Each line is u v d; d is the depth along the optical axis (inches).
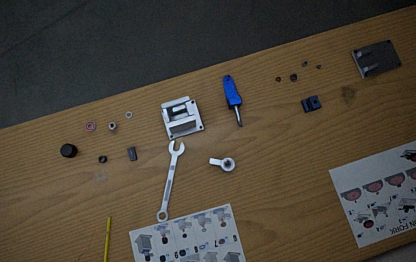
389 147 35.13
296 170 34.35
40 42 72.32
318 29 74.81
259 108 35.61
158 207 33.20
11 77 70.50
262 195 33.73
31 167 33.66
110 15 74.11
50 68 71.16
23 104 69.37
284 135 35.08
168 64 72.09
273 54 36.95
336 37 37.59
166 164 34.10
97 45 72.55
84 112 34.99
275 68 36.61
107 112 35.06
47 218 32.69
